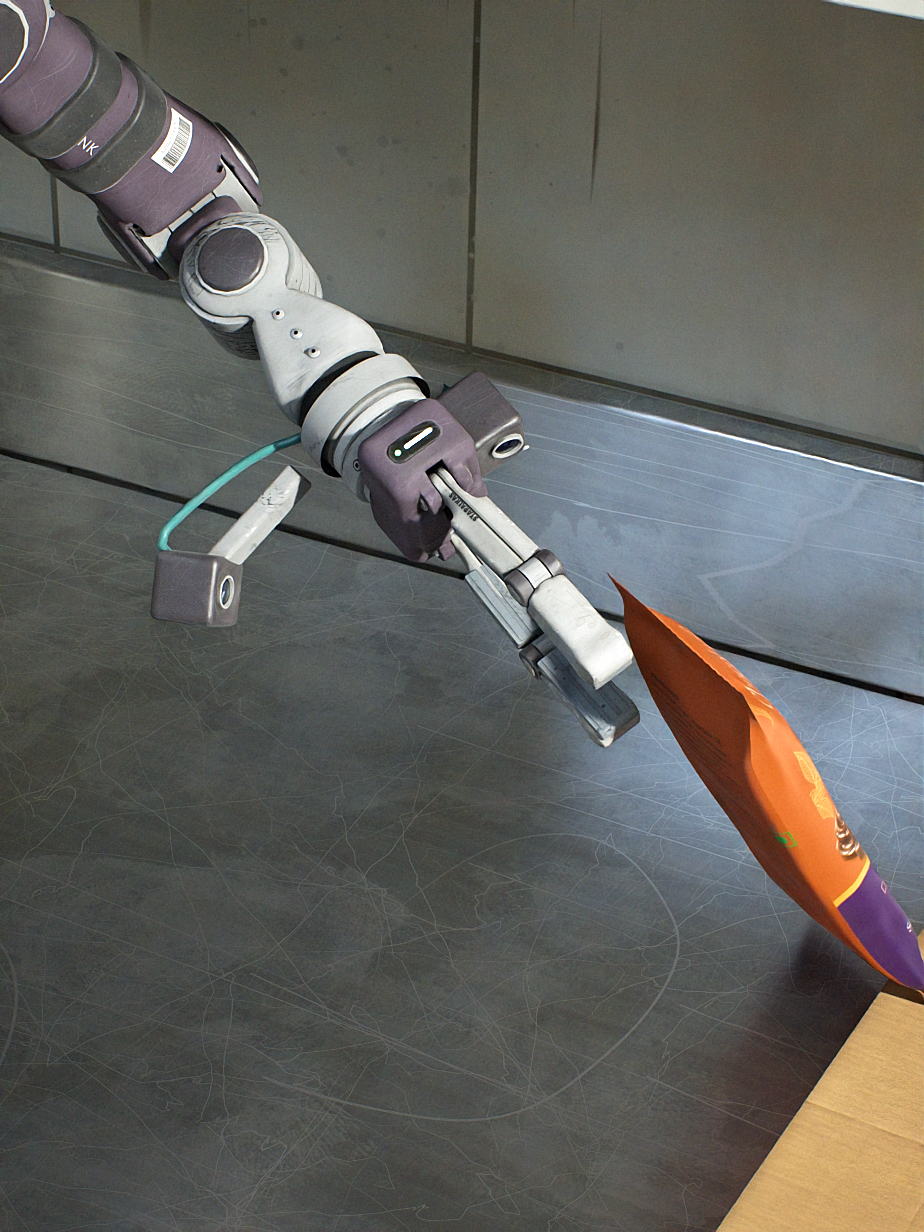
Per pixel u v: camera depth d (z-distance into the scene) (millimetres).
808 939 1110
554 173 1214
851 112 1145
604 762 1199
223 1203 990
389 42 1218
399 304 1278
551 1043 1059
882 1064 1046
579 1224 985
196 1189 995
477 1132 1020
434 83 1218
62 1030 1059
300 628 1275
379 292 1280
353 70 1231
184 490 1356
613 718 998
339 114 1245
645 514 1254
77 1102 1028
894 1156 1008
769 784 968
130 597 1292
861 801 1181
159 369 1329
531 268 1241
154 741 1205
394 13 1210
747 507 1230
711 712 963
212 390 1321
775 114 1159
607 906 1123
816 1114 1025
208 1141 1014
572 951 1101
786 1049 1059
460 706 1229
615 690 1003
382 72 1226
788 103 1154
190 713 1221
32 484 1369
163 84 1276
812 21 1133
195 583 1024
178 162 1042
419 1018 1068
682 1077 1045
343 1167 1005
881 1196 992
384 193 1254
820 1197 991
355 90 1236
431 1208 990
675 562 1259
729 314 1211
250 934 1105
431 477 997
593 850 1151
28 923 1108
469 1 1193
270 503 1030
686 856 1149
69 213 1331
